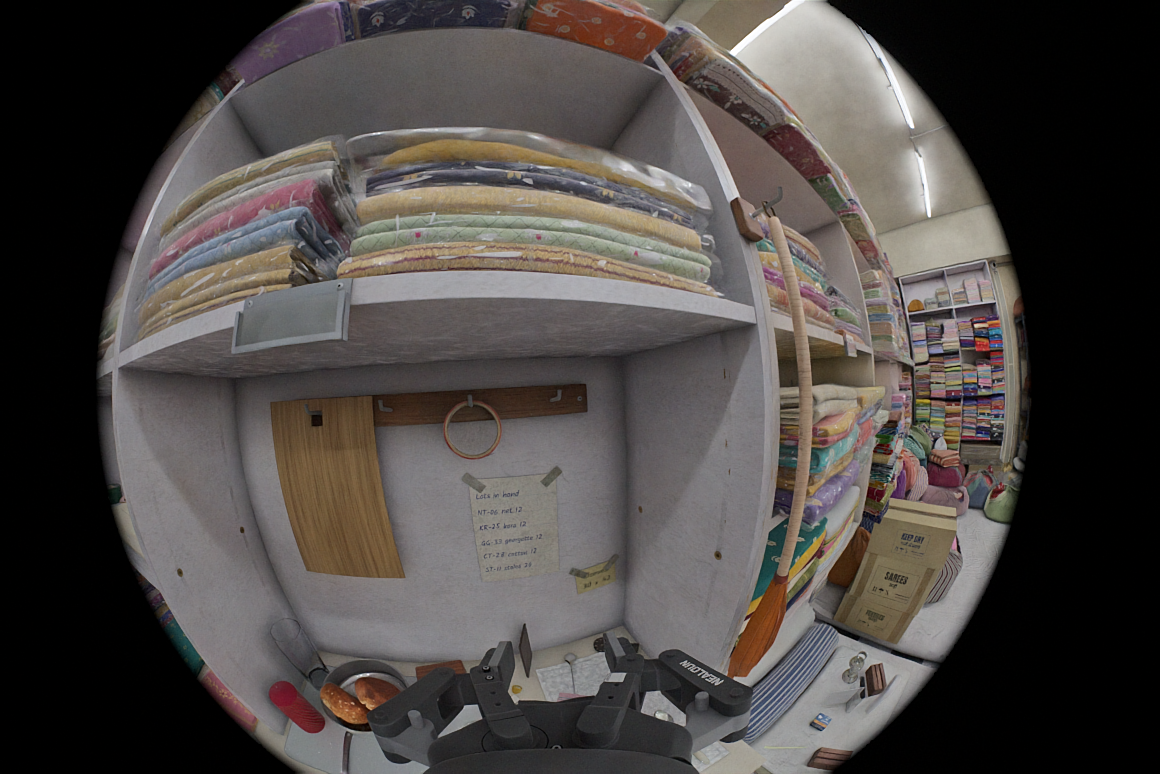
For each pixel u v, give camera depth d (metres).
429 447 0.397
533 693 0.309
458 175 0.163
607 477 0.492
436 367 0.405
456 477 0.409
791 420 0.244
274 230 0.111
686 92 0.244
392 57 0.141
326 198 0.151
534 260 0.169
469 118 0.329
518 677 0.350
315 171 0.113
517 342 0.300
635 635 0.444
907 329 1.408
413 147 0.152
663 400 0.394
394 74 0.177
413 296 0.137
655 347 0.395
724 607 0.245
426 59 0.171
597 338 0.305
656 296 0.188
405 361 0.362
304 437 0.298
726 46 0.345
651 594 0.407
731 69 0.179
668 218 0.221
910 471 0.796
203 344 0.089
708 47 0.174
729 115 0.289
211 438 0.189
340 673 0.213
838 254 0.535
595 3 0.105
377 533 0.329
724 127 0.325
